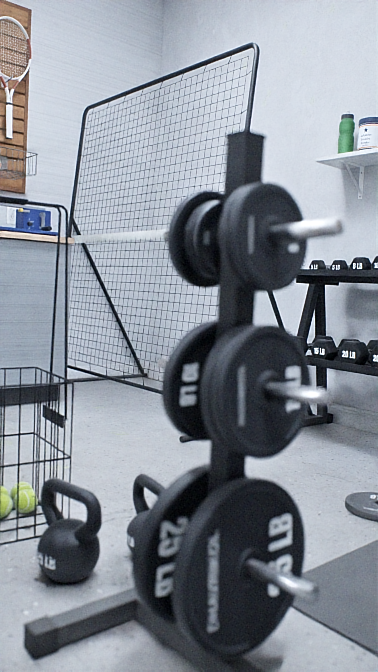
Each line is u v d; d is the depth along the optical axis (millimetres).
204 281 990
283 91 3211
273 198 879
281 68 3219
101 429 2613
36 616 1132
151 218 4104
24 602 1179
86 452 2249
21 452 2205
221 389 824
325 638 1105
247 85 3417
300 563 1004
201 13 3715
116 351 4016
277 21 3235
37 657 998
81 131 3654
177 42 3902
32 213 3087
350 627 1132
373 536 1590
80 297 3796
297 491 1925
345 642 1095
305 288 3115
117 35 3793
